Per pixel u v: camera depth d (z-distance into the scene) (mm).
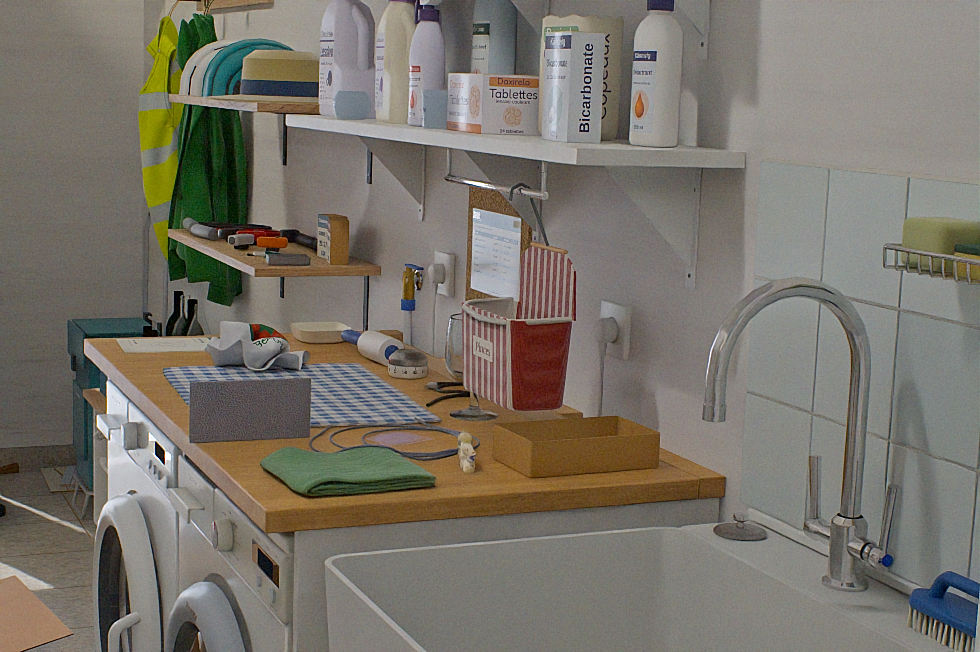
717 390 1720
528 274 2377
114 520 2796
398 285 3333
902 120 1814
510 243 2785
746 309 1720
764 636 1874
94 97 5600
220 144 4316
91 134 5616
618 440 2170
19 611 3564
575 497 2086
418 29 2657
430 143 2467
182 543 2520
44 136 5553
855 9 1888
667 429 2321
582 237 2554
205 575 2383
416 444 2295
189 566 2479
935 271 1648
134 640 2665
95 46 5575
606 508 2119
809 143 1980
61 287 5655
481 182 2403
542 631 1998
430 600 1933
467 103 2455
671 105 2115
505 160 2660
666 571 2058
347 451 2174
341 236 3407
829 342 1939
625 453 2178
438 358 3014
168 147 4745
